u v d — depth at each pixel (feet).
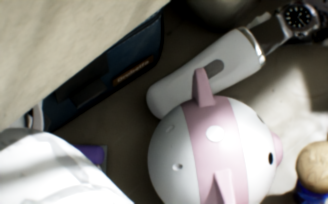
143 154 2.826
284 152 2.825
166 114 2.590
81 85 2.650
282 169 2.799
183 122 2.467
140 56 2.824
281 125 2.869
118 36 1.176
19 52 1.013
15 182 1.135
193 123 2.449
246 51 2.784
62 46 1.080
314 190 2.481
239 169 2.413
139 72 2.912
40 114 1.684
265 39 2.812
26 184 1.128
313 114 2.886
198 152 2.409
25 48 1.016
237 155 2.412
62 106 2.745
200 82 2.510
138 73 2.915
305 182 2.466
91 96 2.649
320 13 2.908
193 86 2.587
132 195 2.762
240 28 2.805
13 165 1.163
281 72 2.958
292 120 2.877
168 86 2.816
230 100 2.541
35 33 1.008
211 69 2.796
